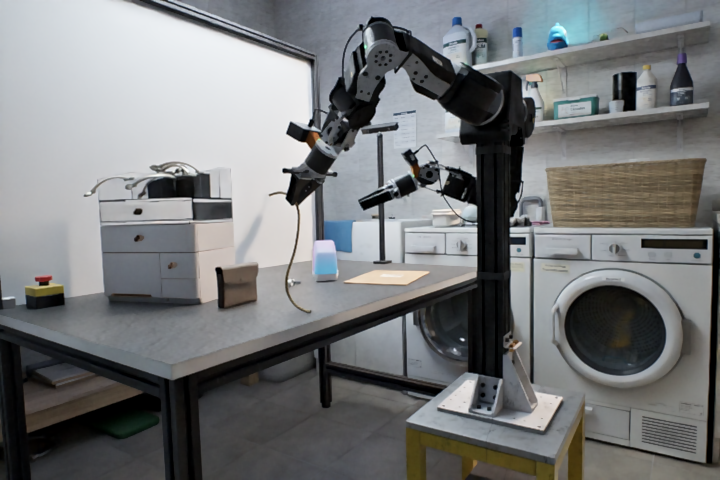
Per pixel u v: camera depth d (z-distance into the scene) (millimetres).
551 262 1922
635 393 1784
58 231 1350
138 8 1527
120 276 1267
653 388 1749
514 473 1235
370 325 1204
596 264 1828
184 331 946
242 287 1211
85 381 2014
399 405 2289
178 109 1654
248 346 865
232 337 892
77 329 983
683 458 1713
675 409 1714
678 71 2005
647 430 1771
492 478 1215
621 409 1817
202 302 1233
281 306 1172
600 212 1881
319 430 2049
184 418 770
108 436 2036
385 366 2452
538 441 953
